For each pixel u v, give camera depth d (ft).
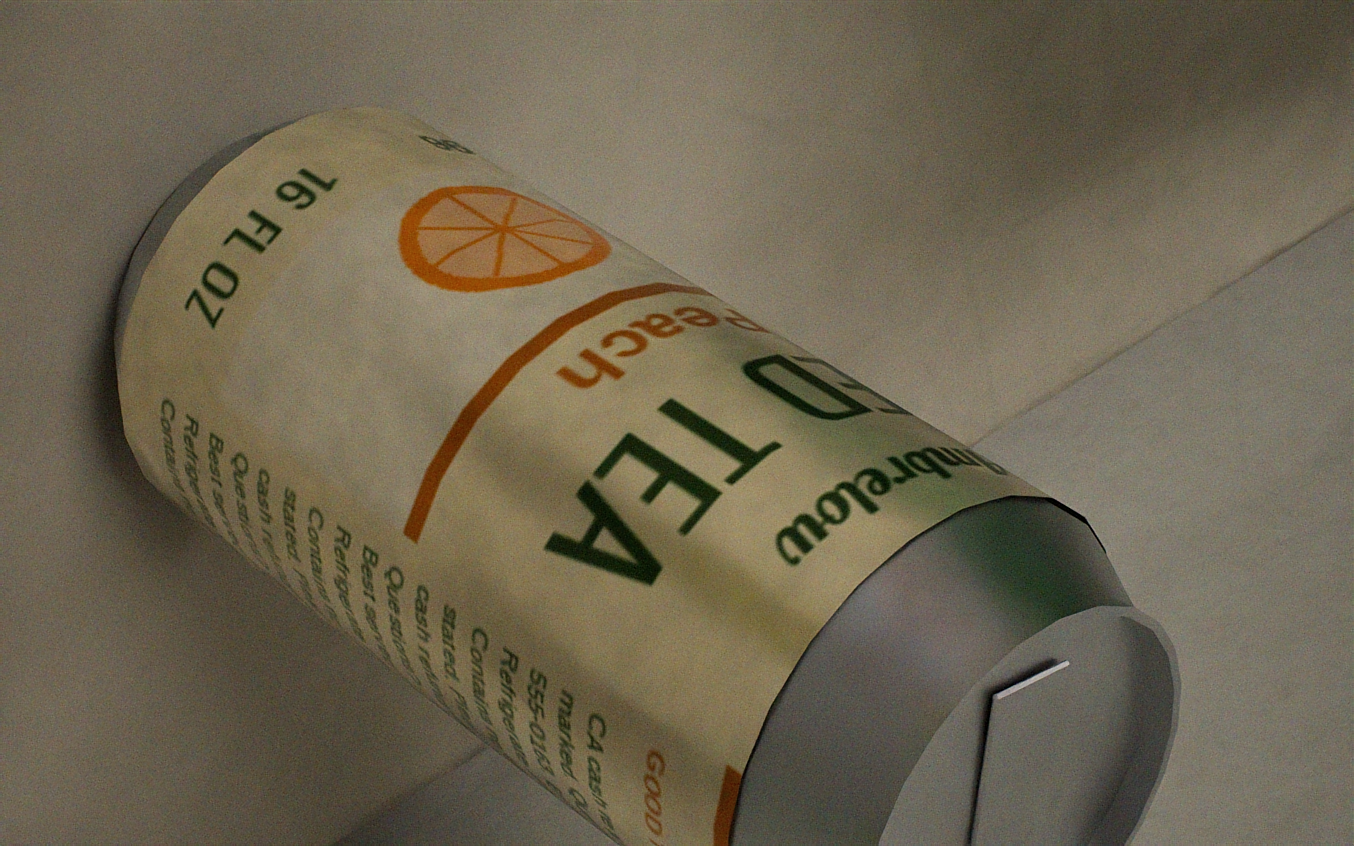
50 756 1.705
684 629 1.325
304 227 1.512
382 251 1.489
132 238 1.592
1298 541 2.127
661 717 1.328
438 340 1.446
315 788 1.855
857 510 1.323
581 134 1.770
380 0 1.633
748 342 1.430
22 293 1.562
